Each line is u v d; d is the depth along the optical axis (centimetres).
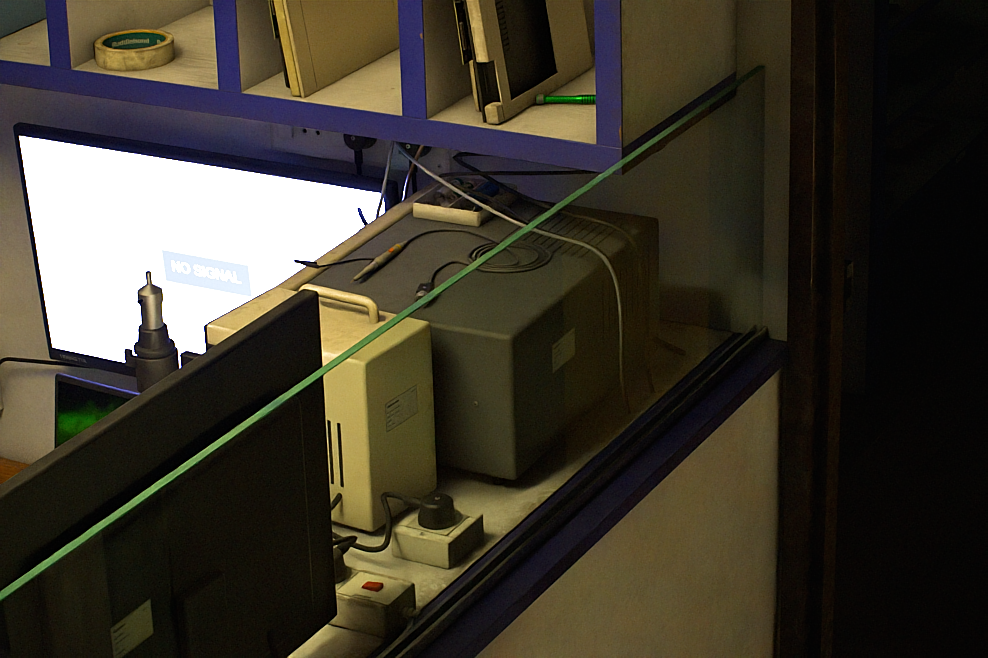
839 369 310.5
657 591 281.6
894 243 584.6
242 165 320.1
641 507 273.7
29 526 195.7
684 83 280.7
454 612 243.8
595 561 265.5
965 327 612.1
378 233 289.0
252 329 220.3
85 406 344.4
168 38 303.4
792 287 298.3
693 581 290.5
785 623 315.6
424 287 270.1
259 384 221.8
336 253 282.9
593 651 269.0
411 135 281.4
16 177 352.4
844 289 310.7
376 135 283.7
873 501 530.5
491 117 277.1
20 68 305.2
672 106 278.9
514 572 252.8
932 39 611.7
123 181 330.7
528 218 291.9
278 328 223.0
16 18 316.7
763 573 310.4
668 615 285.7
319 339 229.4
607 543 267.4
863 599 492.7
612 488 268.9
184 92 294.4
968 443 554.1
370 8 299.2
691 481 284.9
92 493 202.4
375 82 292.6
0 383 367.9
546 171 281.8
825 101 291.4
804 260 296.3
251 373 220.3
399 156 316.0
